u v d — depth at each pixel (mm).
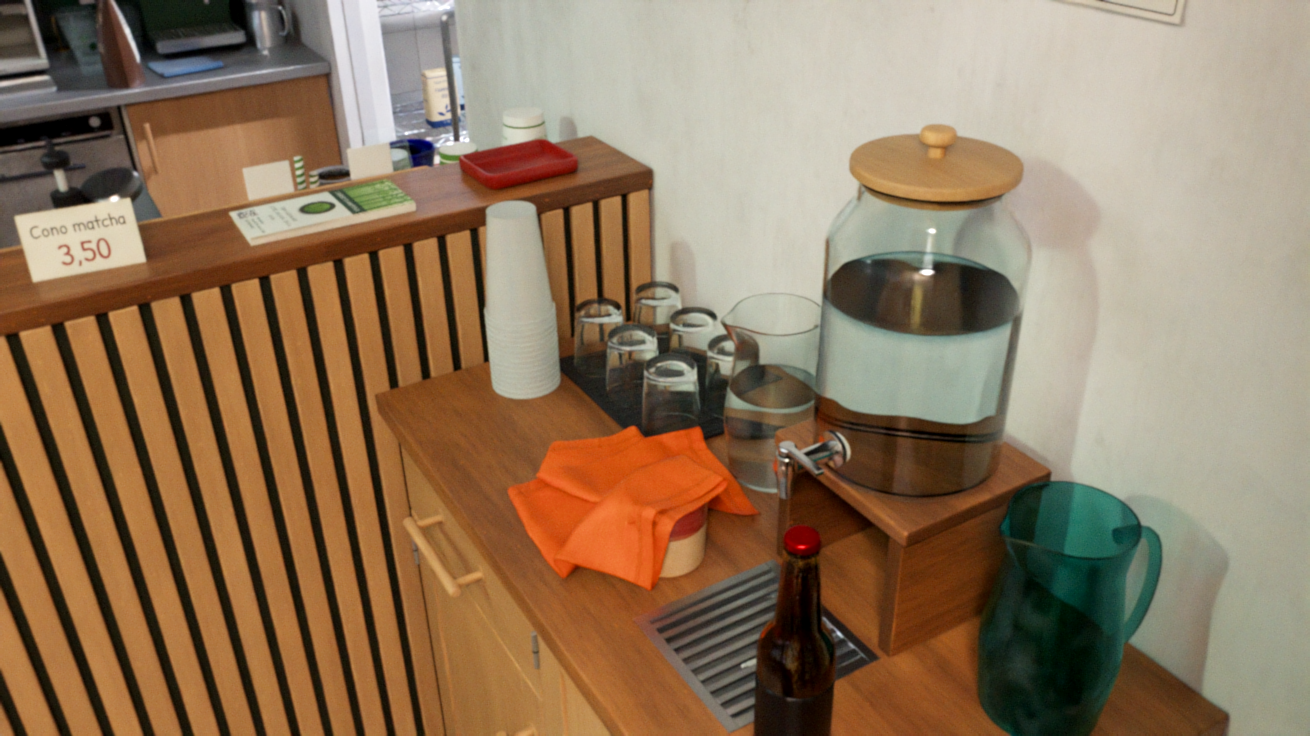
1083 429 1014
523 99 1913
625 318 1663
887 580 985
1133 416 961
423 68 3766
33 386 1278
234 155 2968
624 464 1285
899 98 1106
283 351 1417
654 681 999
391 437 1537
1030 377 1054
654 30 1477
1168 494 951
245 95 2920
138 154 2847
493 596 1280
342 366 1454
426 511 1458
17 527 1322
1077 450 1027
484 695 1475
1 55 2928
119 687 1481
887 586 988
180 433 1392
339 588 1597
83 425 1326
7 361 1239
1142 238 904
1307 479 836
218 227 1412
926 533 951
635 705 975
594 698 993
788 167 1299
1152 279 906
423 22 3702
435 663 1677
